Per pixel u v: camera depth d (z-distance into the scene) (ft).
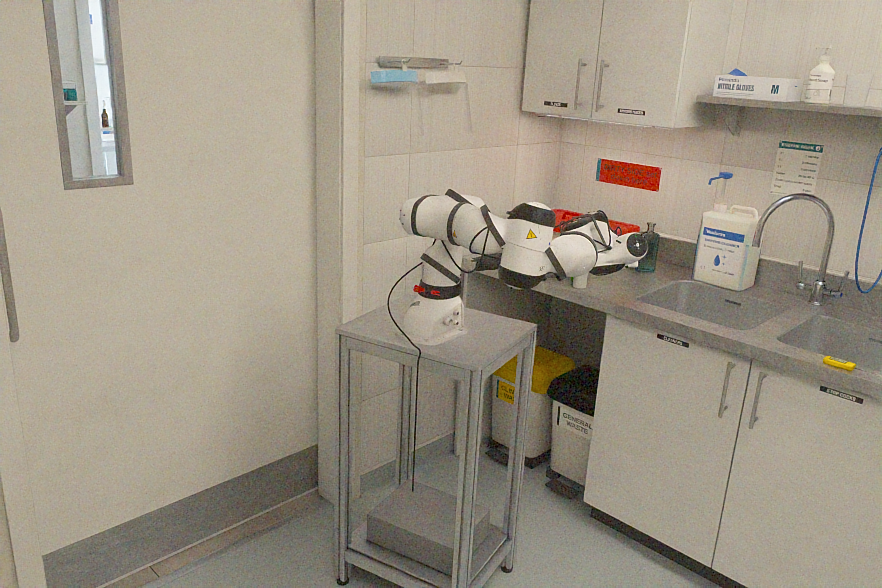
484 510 7.740
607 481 8.520
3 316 5.674
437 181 8.819
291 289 8.237
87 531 7.195
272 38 7.282
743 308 8.387
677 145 9.191
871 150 7.693
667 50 7.964
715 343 7.104
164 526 7.817
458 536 6.726
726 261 8.504
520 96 9.529
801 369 6.571
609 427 8.351
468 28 8.544
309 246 8.266
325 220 8.056
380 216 8.298
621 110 8.489
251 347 8.045
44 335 6.427
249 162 7.449
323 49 7.511
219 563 7.955
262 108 7.400
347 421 7.117
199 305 7.452
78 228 6.405
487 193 9.546
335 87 7.493
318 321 8.535
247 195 7.529
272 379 8.367
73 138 12.544
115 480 7.273
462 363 6.218
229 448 8.178
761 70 8.313
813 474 6.809
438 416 9.996
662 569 8.222
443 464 10.097
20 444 6.015
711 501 7.614
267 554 8.134
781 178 8.377
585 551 8.457
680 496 7.865
